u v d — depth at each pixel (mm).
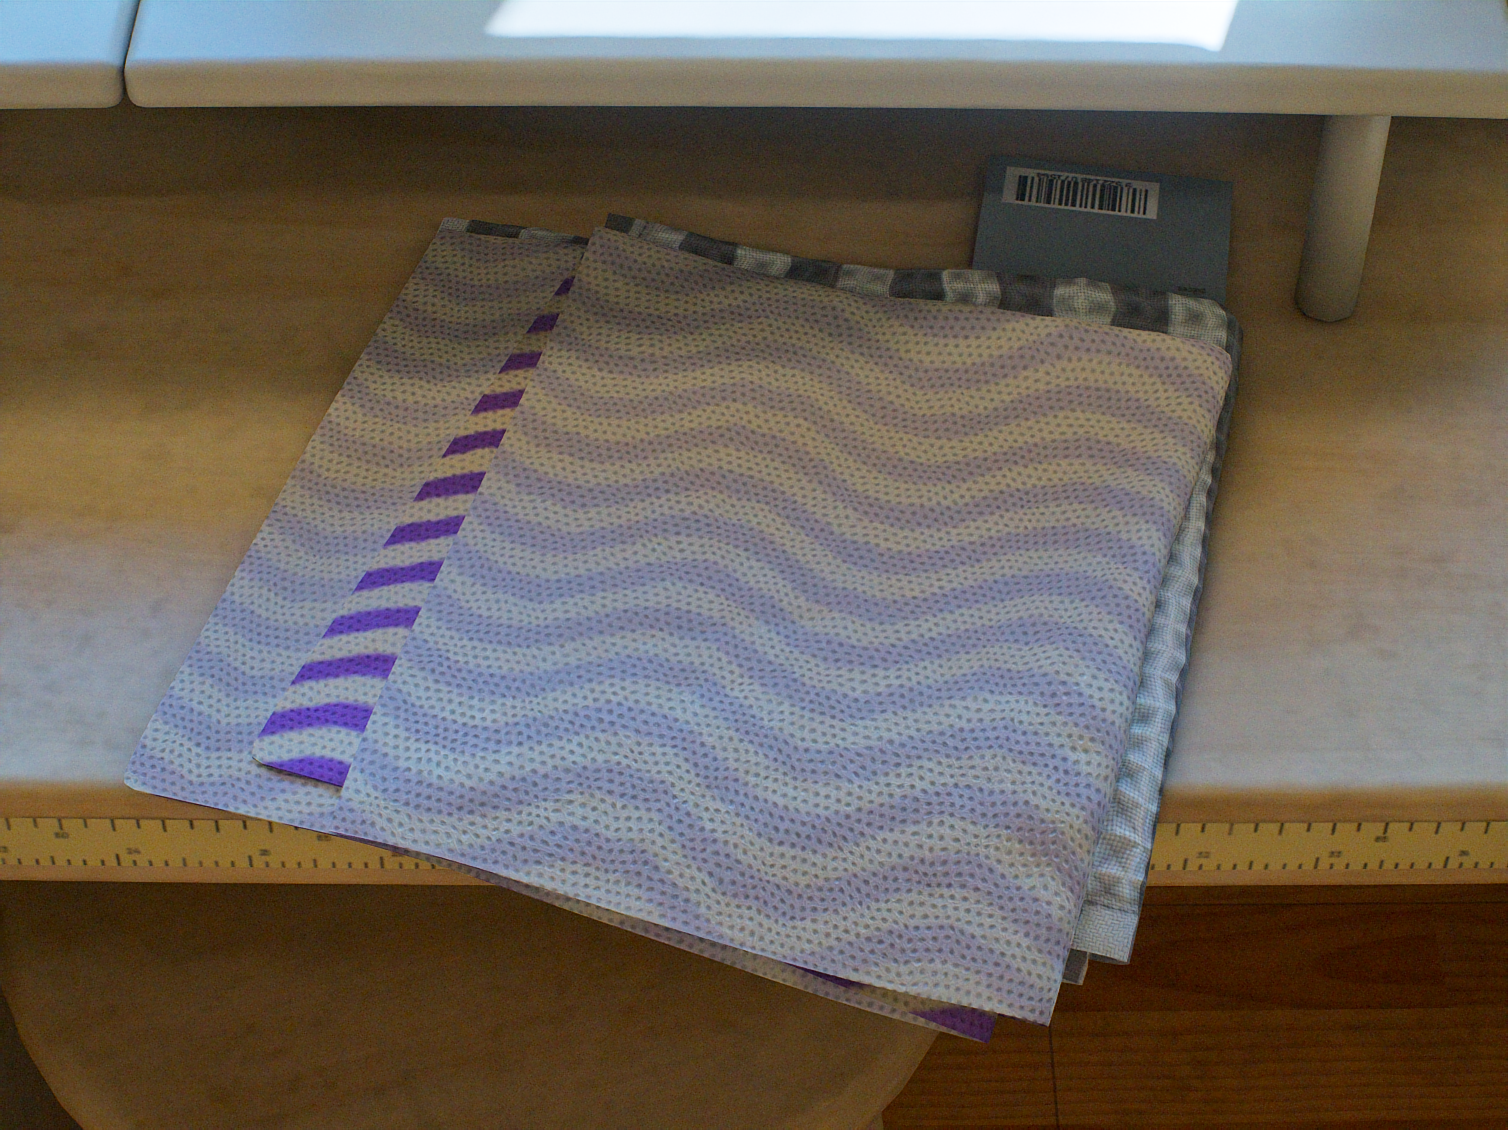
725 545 614
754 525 618
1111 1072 1453
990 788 574
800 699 585
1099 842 577
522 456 631
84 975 903
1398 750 597
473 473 631
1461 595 626
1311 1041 1465
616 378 648
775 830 572
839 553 613
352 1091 877
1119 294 660
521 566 610
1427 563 632
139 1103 871
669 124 729
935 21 627
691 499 623
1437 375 672
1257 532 637
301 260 693
